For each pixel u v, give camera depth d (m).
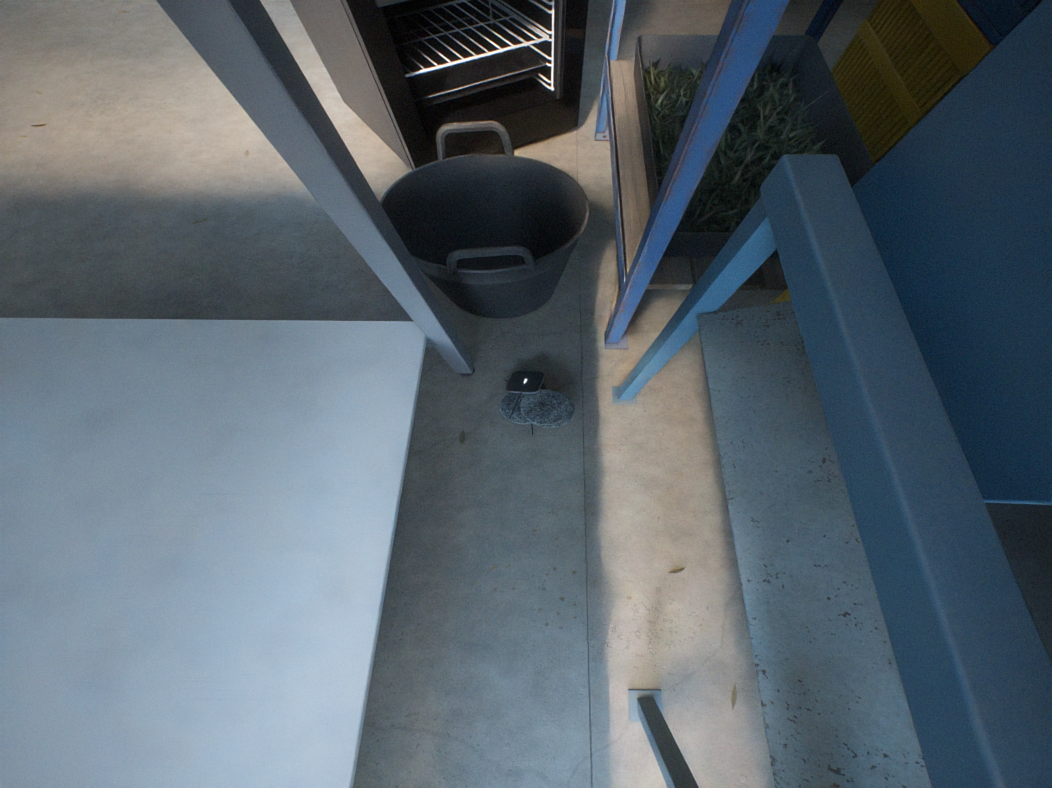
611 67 0.924
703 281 0.369
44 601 0.468
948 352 0.189
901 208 0.216
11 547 0.492
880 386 0.176
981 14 0.610
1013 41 0.164
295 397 0.574
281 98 0.239
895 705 0.249
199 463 0.535
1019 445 0.160
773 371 0.354
